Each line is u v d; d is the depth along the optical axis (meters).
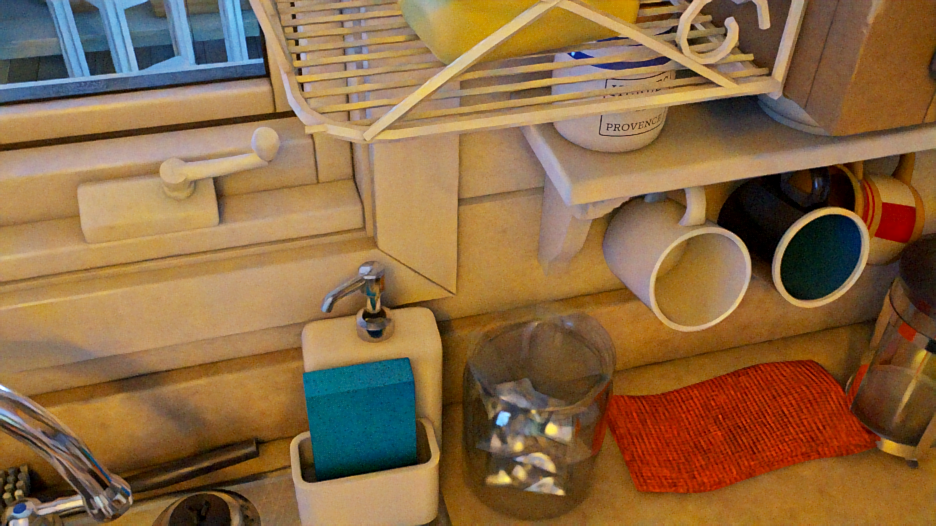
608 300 0.789
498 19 0.337
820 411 0.795
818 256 0.717
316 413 0.624
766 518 0.732
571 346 0.805
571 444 0.718
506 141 0.666
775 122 0.612
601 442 0.785
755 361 0.863
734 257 0.665
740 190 0.719
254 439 0.743
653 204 0.687
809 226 0.731
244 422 0.750
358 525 0.690
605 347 0.819
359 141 0.319
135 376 0.712
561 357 0.811
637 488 0.740
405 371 0.632
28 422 0.496
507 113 0.328
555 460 0.701
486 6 0.335
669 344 0.842
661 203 0.686
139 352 0.698
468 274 0.742
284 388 0.738
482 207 0.700
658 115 0.567
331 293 0.609
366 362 0.649
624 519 0.727
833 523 0.730
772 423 0.795
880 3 0.299
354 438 0.650
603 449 0.779
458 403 0.814
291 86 0.338
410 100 0.312
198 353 0.715
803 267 0.722
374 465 0.675
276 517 0.716
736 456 0.765
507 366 0.798
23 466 0.707
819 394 0.807
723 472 0.752
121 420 0.710
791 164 0.592
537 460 0.700
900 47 0.313
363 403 0.628
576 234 0.675
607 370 0.841
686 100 0.344
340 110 0.329
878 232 0.726
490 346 0.775
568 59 0.551
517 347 0.785
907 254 0.708
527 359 0.799
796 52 0.344
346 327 0.665
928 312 0.688
